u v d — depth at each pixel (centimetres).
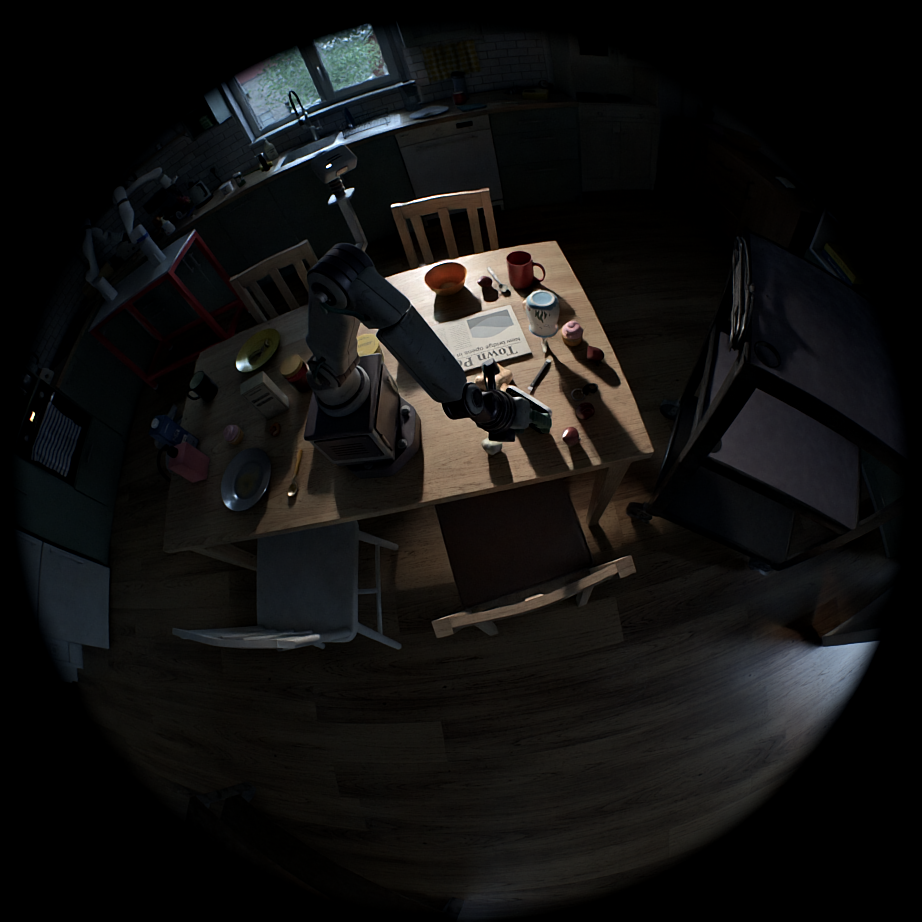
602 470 110.0
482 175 219.5
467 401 54.5
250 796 129.5
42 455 146.9
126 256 212.0
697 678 124.2
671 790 105.7
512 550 116.1
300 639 87.0
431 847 113.0
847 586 116.4
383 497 97.6
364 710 144.8
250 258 243.8
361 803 126.2
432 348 49.4
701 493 135.0
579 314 108.9
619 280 208.6
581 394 98.4
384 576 167.1
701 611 134.8
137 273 182.3
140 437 244.3
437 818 119.6
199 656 166.0
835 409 52.0
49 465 154.8
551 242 124.5
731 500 131.0
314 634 95.6
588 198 249.9
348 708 146.0
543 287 115.7
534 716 133.0
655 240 219.5
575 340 101.9
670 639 133.7
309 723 145.2
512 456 95.4
